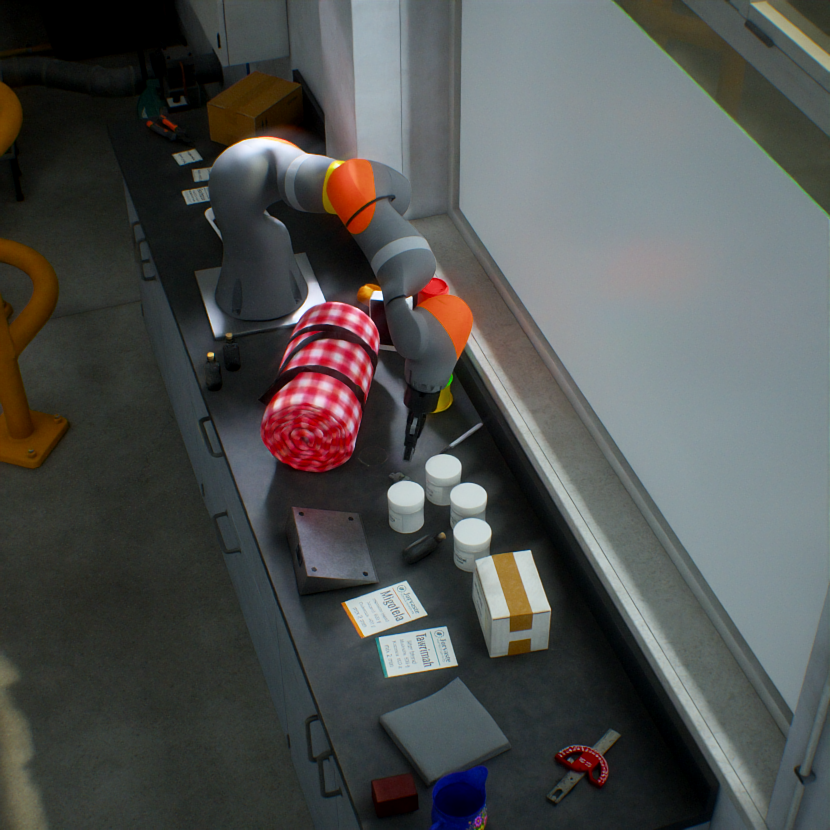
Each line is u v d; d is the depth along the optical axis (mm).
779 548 2555
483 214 3704
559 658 2989
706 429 2735
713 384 2665
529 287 3497
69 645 4186
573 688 2931
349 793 2749
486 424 3508
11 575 4390
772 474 2521
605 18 2757
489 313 3594
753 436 2559
